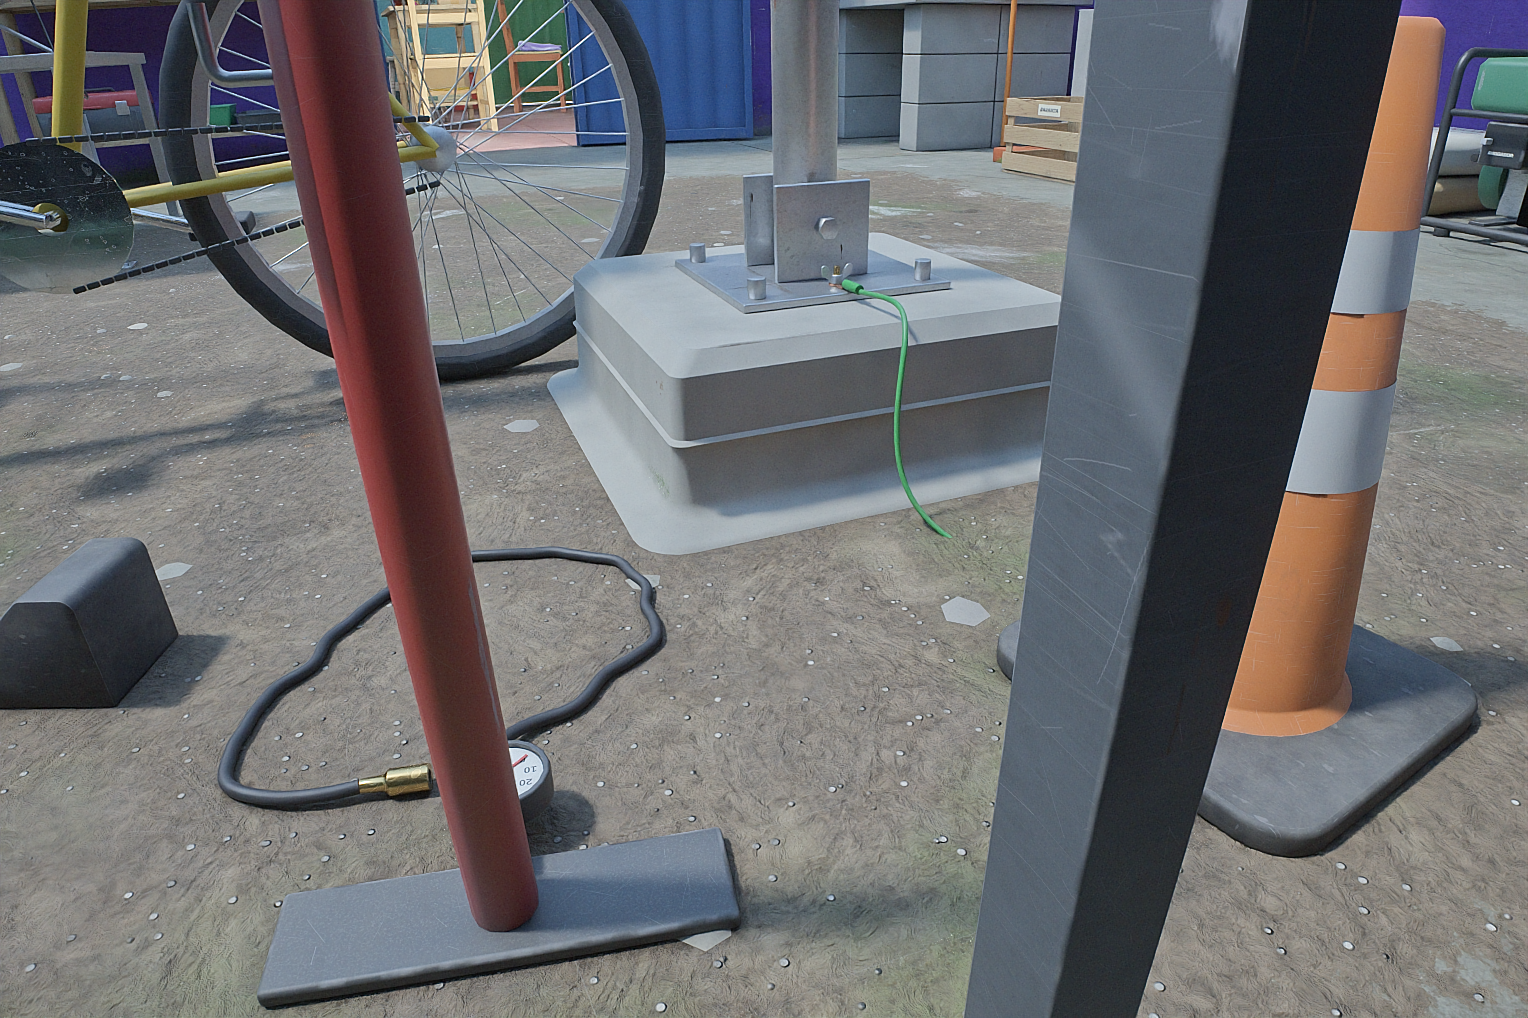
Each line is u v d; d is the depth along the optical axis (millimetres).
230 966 490
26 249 1048
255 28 3849
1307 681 604
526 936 495
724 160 3863
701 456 906
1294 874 531
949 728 659
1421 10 2842
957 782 611
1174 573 200
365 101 313
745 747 646
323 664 739
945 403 987
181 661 744
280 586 849
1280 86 156
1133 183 178
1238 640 221
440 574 395
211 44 305
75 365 1493
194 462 1114
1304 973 473
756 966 490
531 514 972
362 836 575
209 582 857
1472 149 2465
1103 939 259
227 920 517
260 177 1128
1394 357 533
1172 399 180
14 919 514
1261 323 178
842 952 497
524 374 1385
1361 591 806
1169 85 165
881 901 526
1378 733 608
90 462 1122
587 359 1251
